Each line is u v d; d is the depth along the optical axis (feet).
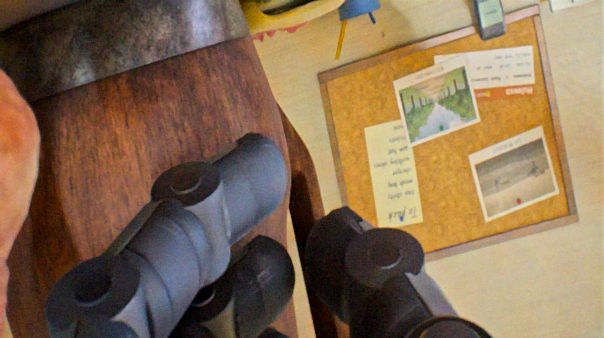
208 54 0.876
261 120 0.917
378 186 4.439
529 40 4.267
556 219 4.252
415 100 4.381
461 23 4.385
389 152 4.423
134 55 0.823
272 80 4.596
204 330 0.656
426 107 4.370
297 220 1.190
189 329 0.649
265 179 0.690
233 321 0.686
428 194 4.391
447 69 4.343
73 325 0.506
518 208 4.297
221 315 0.667
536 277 4.343
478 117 4.316
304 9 1.376
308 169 1.161
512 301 4.371
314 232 0.761
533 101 4.272
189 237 0.611
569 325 4.316
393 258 0.692
